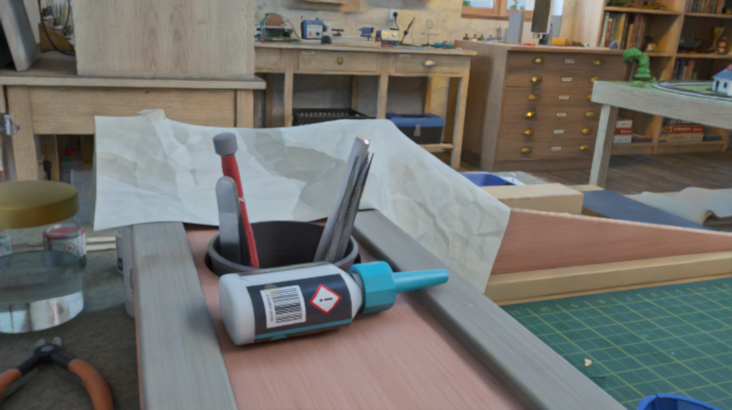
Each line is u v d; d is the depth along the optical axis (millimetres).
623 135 5112
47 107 1553
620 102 2437
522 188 695
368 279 238
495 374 210
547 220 478
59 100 1558
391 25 4419
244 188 380
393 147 427
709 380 373
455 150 4239
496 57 4106
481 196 456
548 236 483
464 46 4470
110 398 326
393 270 286
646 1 5134
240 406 187
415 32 4502
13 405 333
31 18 2343
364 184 283
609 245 509
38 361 364
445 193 441
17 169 1559
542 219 476
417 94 4645
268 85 4143
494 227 456
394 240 315
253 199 368
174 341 209
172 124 408
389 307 246
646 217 704
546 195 673
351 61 3788
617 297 479
